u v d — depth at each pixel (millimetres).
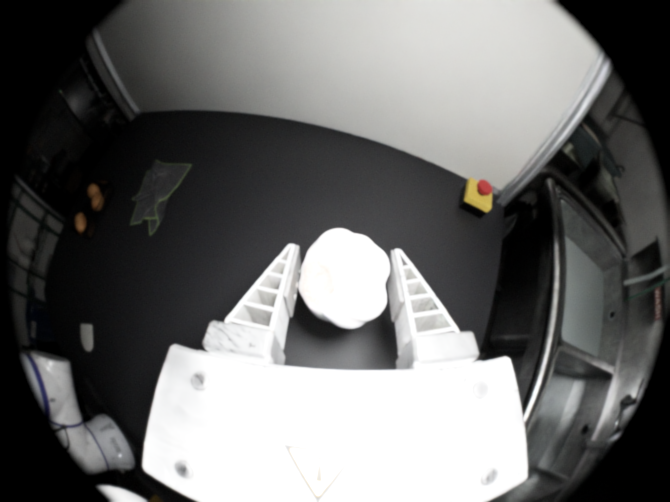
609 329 319
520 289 515
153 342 385
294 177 528
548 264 382
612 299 348
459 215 491
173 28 280
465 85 308
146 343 383
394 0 195
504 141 367
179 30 295
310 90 484
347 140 573
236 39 353
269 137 585
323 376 55
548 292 352
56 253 474
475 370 55
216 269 449
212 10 246
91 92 1260
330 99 494
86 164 2036
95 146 2226
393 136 529
